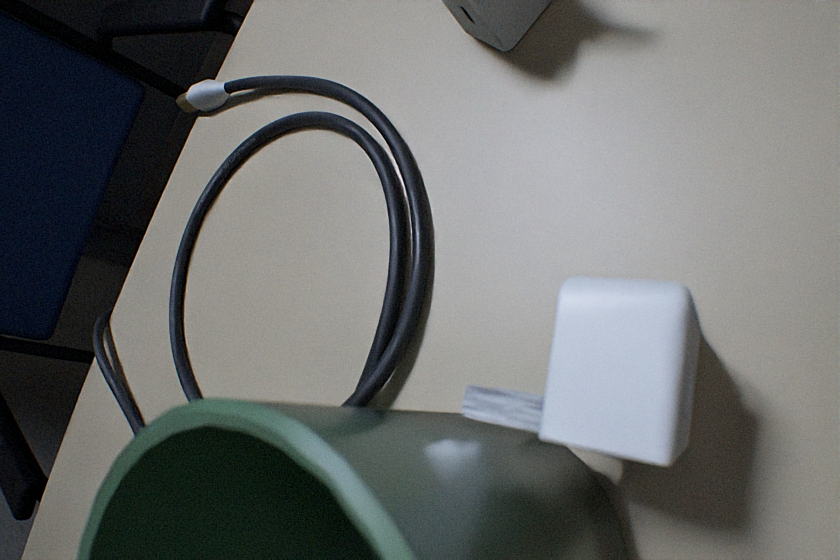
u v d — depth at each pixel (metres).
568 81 0.155
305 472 0.119
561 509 0.090
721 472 0.112
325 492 0.130
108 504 0.083
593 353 0.085
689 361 0.089
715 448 0.113
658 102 0.138
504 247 0.156
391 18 0.206
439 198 0.173
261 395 0.202
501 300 0.153
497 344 0.150
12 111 0.609
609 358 0.083
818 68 0.115
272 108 0.239
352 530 0.144
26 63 0.602
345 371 0.180
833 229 0.108
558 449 0.121
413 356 0.166
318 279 0.197
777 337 0.111
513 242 0.154
